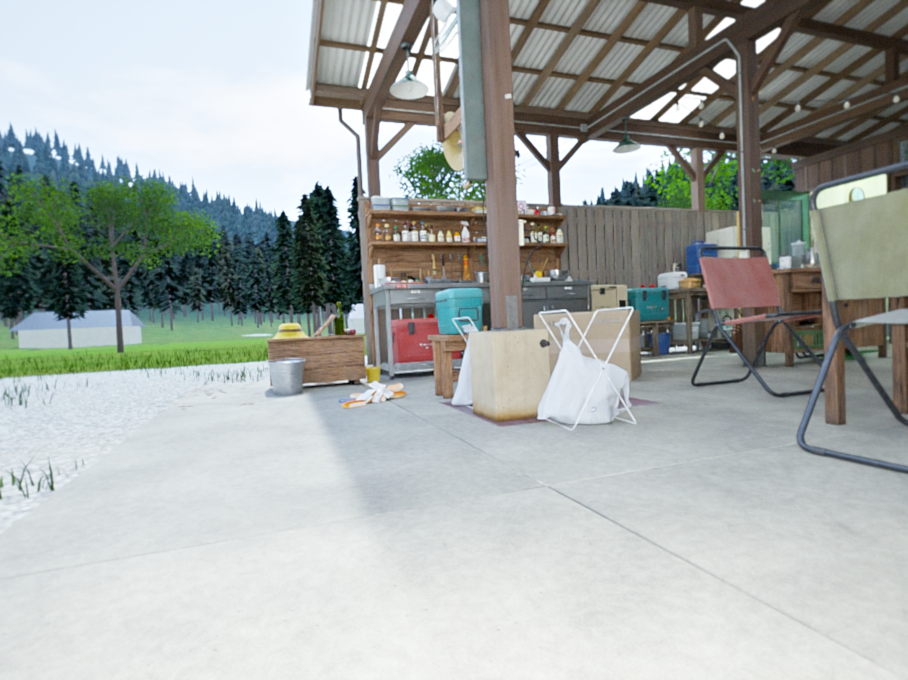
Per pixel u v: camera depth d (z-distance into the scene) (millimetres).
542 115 5985
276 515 1328
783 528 1100
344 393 3838
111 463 1983
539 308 5210
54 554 1149
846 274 1725
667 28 5040
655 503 1283
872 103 5739
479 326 3314
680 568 949
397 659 727
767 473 1477
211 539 1191
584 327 3816
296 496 1474
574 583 913
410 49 4015
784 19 3880
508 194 2541
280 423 2687
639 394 3089
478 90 2565
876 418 2124
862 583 867
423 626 804
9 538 1258
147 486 1647
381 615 841
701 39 4646
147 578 1011
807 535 1061
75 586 992
